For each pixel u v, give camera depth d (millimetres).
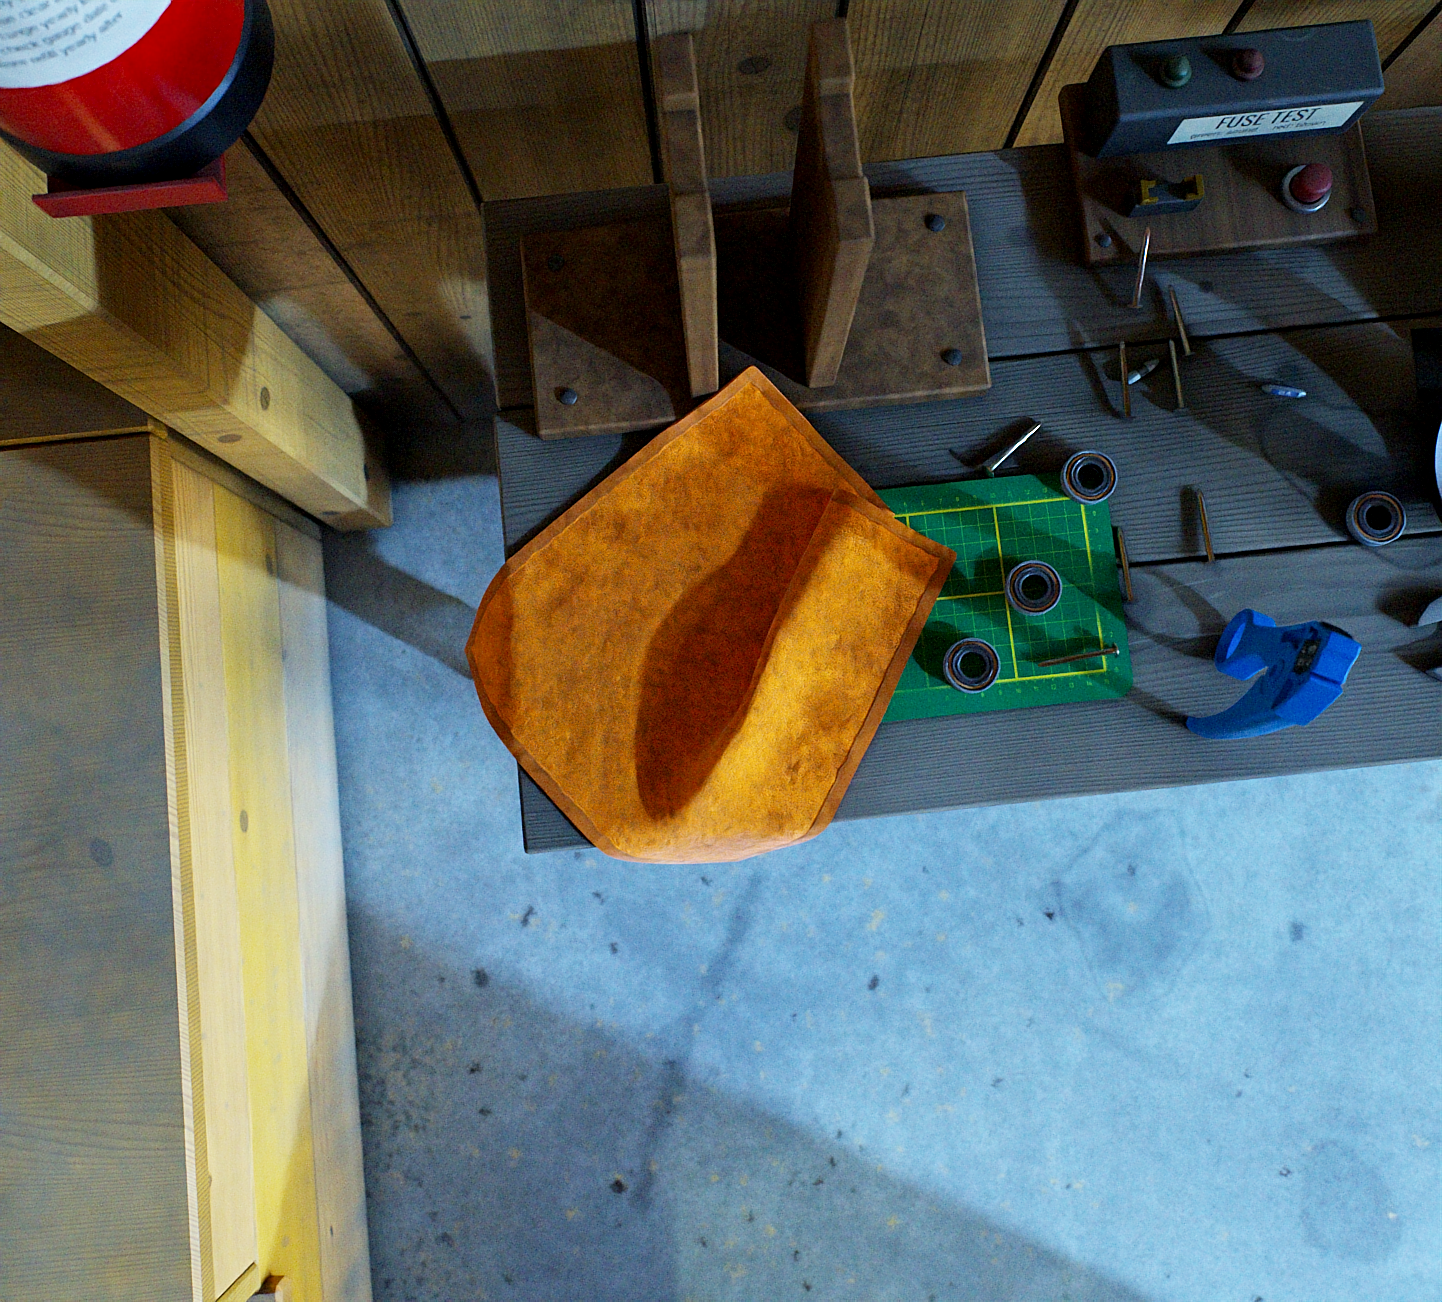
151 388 1023
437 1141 1537
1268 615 702
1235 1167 1526
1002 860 1572
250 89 616
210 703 1216
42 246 794
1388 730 694
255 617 1360
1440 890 1563
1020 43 889
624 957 1562
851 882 1570
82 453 1104
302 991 1385
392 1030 1553
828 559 688
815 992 1555
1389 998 1548
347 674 1606
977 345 703
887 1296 1512
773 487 709
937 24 855
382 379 1445
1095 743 694
